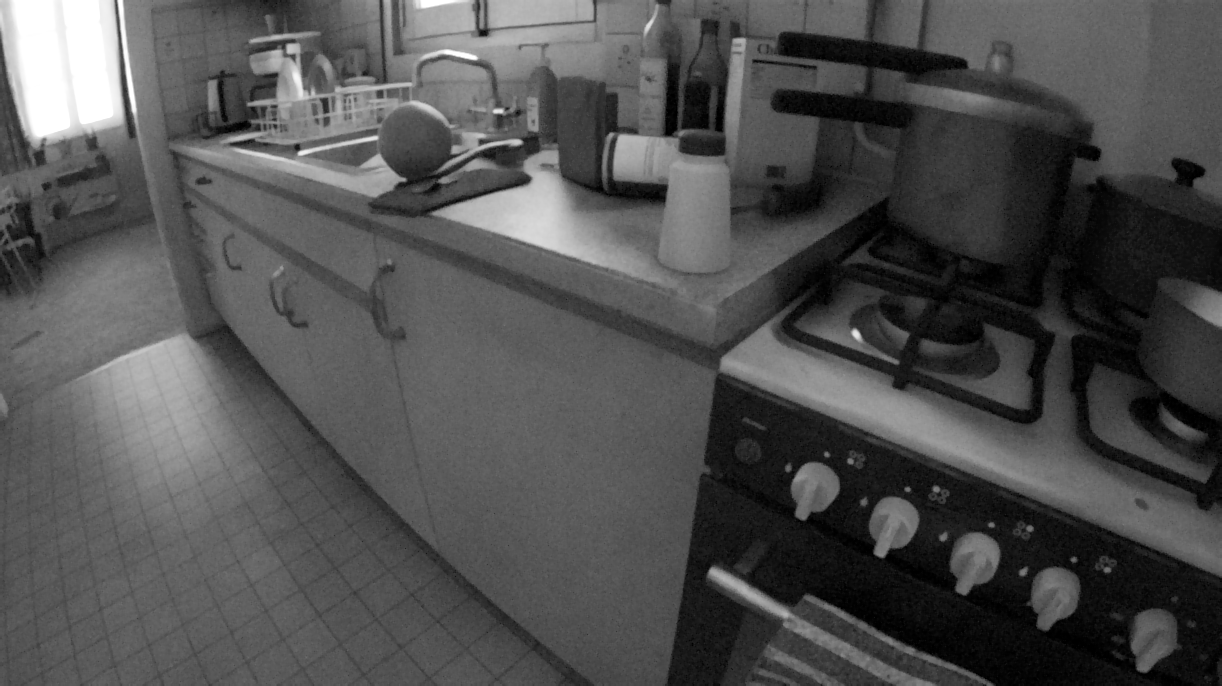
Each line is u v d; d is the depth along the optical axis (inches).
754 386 15.70
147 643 35.52
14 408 61.88
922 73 20.02
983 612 12.52
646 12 38.26
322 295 40.30
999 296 20.33
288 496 54.39
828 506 15.12
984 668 12.93
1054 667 11.36
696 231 16.88
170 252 77.59
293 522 51.17
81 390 68.41
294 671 36.69
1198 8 15.54
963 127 18.70
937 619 13.60
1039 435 12.65
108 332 86.50
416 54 58.65
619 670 30.77
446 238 23.19
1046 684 11.63
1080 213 23.25
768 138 28.08
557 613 32.98
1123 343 17.66
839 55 20.44
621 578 26.37
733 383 15.90
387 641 40.60
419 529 44.85
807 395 14.74
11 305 98.48
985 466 11.90
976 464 12.04
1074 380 14.34
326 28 69.88
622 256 18.71
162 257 125.69
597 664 32.40
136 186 161.09
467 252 22.50
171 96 69.02
